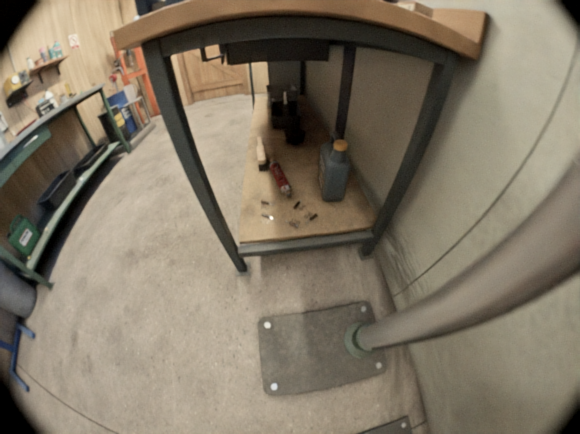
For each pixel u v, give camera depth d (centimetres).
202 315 69.2
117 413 32.1
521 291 10.0
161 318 65.8
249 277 81.9
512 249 11.1
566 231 5.5
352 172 100.0
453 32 18.4
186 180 127.9
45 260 71.5
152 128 207.9
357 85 81.7
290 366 54.6
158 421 36.2
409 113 51.5
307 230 74.6
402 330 30.2
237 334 65.4
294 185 92.1
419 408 42.6
